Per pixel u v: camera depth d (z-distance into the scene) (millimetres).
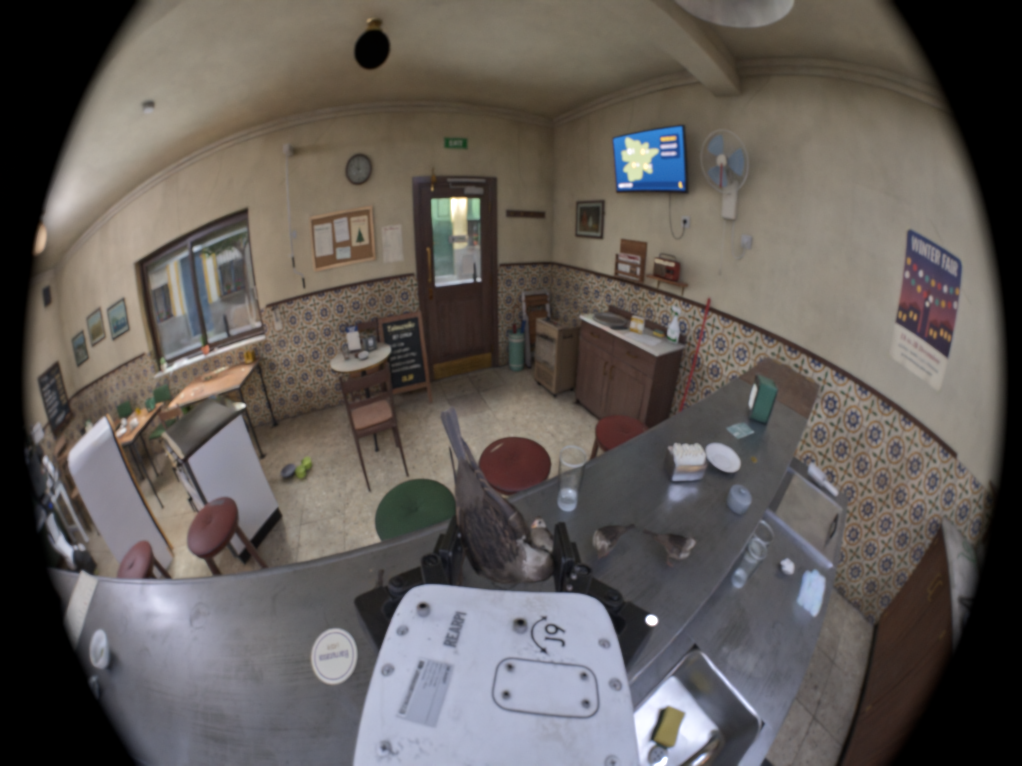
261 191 1967
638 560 520
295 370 2787
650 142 1921
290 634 336
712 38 918
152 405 1386
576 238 3356
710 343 2022
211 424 1195
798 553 577
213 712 139
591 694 69
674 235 2134
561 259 3721
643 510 630
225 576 369
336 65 1365
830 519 614
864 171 582
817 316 1161
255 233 2083
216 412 1312
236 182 1760
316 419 2897
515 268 3722
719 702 379
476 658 81
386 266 2963
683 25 822
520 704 65
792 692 272
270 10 531
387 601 119
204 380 1949
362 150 2380
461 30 1340
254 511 1457
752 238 1503
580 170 3008
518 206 3436
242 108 1231
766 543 651
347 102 2019
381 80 1814
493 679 73
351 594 439
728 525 552
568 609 109
